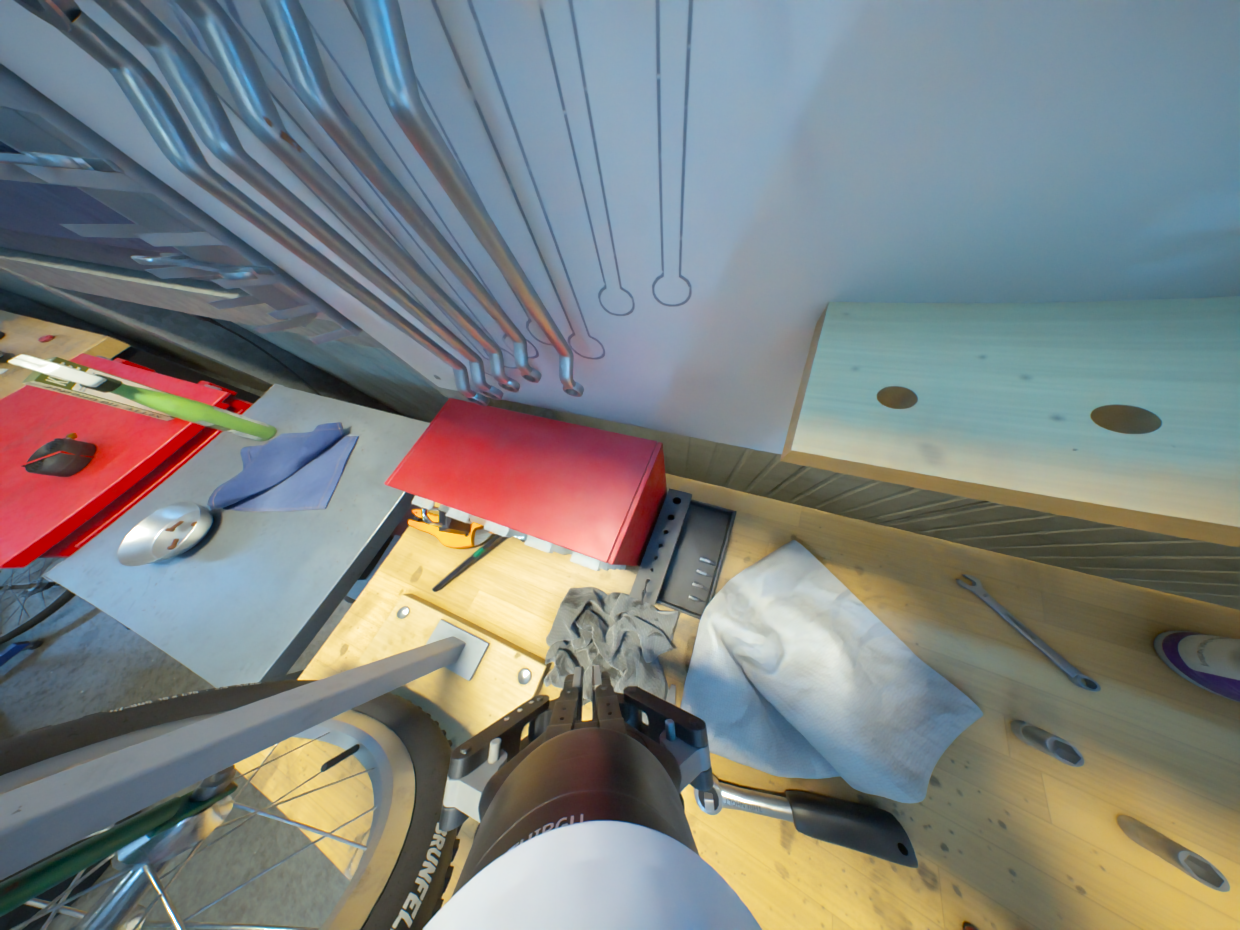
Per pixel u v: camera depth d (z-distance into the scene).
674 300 0.157
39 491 0.743
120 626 1.605
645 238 0.132
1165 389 0.095
